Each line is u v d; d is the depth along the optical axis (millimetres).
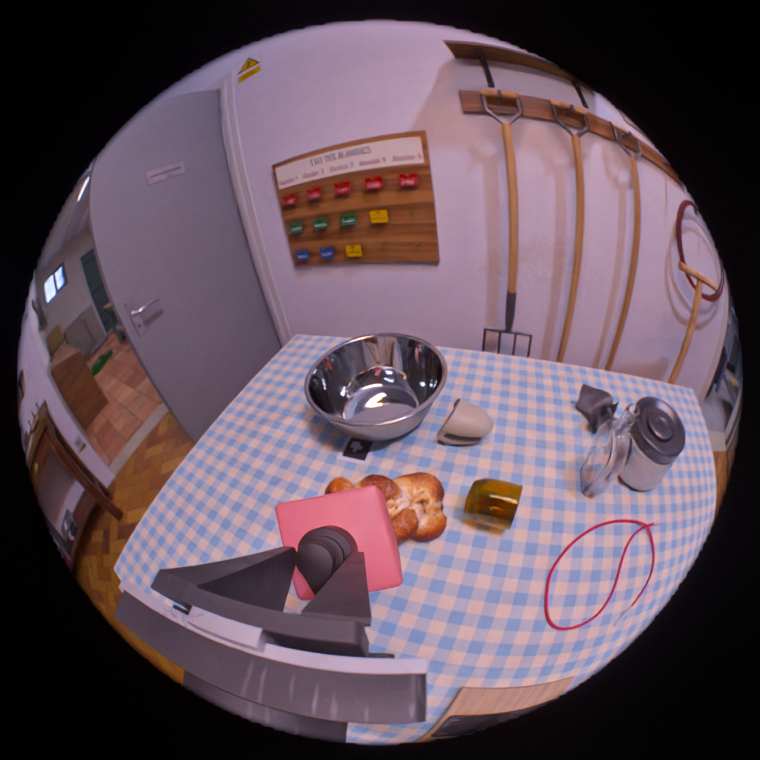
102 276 618
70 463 847
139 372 2656
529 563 365
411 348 704
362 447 614
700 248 419
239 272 1330
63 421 1012
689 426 434
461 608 334
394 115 727
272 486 559
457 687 220
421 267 1129
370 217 1041
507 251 944
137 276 768
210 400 1242
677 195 358
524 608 306
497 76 464
